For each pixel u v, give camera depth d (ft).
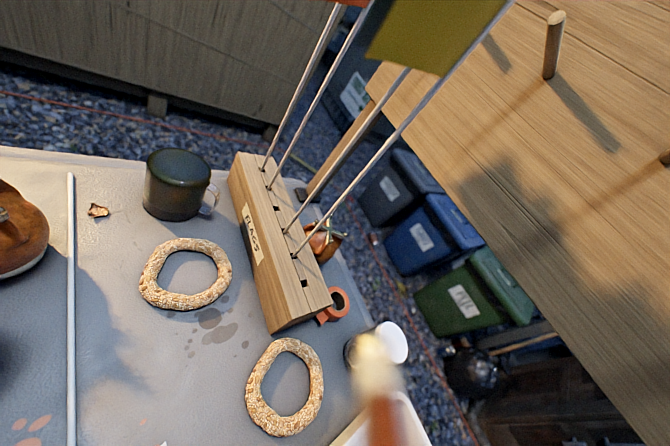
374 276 5.648
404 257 6.088
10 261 0.741
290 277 1.163
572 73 0.815
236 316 1.169
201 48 4.017
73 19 3.170
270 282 1.188
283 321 1.097
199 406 0.904
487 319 4.694
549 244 0.864
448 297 5.261
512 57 0.938
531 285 0.904
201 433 0.865
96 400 0.775
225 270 1.218
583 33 0.794
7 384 0.700
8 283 0.817
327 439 1.078
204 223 1.369
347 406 1.215
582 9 0.795
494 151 0.987
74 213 1.043
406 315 5.453
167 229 1.230
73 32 3.265
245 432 0.935
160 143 4.411
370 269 5.704
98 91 4.341
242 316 1.185
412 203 6.242
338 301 1.540
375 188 6.723
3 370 0.710
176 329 1.004
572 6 0.813
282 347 1.154
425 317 5.712
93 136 3.765
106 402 0.784
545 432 3.784
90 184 1.149
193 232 1.300
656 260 0.692
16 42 3.129
